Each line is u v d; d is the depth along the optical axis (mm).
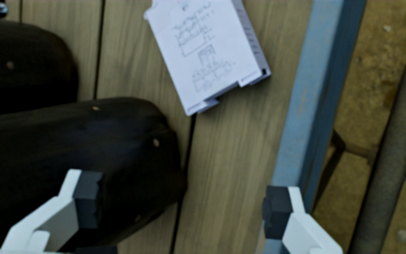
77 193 155
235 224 354
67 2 407
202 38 314
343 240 1098
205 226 370
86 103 311
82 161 260
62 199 151
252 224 346
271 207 166
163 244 399
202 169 361
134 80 383
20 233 135
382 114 999
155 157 323
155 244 404
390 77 977
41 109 281
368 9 976
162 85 368
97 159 270
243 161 340
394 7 948
